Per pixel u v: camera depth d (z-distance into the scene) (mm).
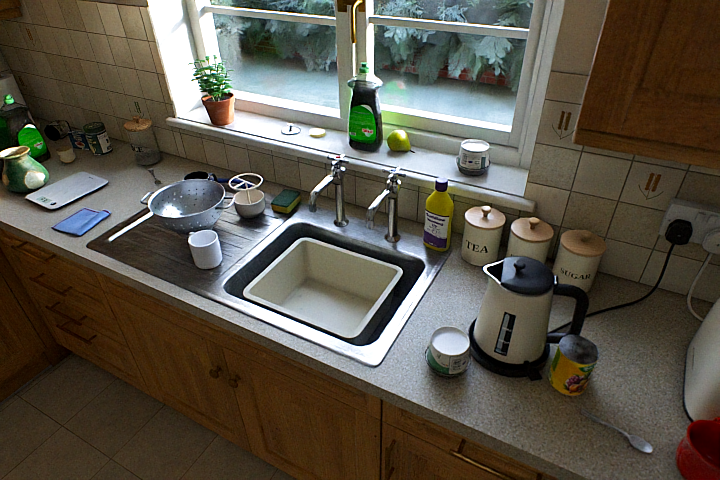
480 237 1260
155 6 1592
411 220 1509
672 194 1095
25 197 1670
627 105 763
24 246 1681
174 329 1439
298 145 1581
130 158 1907
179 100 1785
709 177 1040
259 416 1493
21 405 2036
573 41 1034
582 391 975
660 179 1090
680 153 782
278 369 1256
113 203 1627
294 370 1220
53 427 1948
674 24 684
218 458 1828
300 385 1244
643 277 1235
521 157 1399
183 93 1793
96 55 1824
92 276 1526
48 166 1863
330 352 1079
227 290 1297
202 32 1732
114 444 1883
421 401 971
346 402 1176
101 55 1810
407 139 1488
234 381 1373
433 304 1199
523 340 969
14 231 1542
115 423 1958
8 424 1963
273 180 1718
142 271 1326
